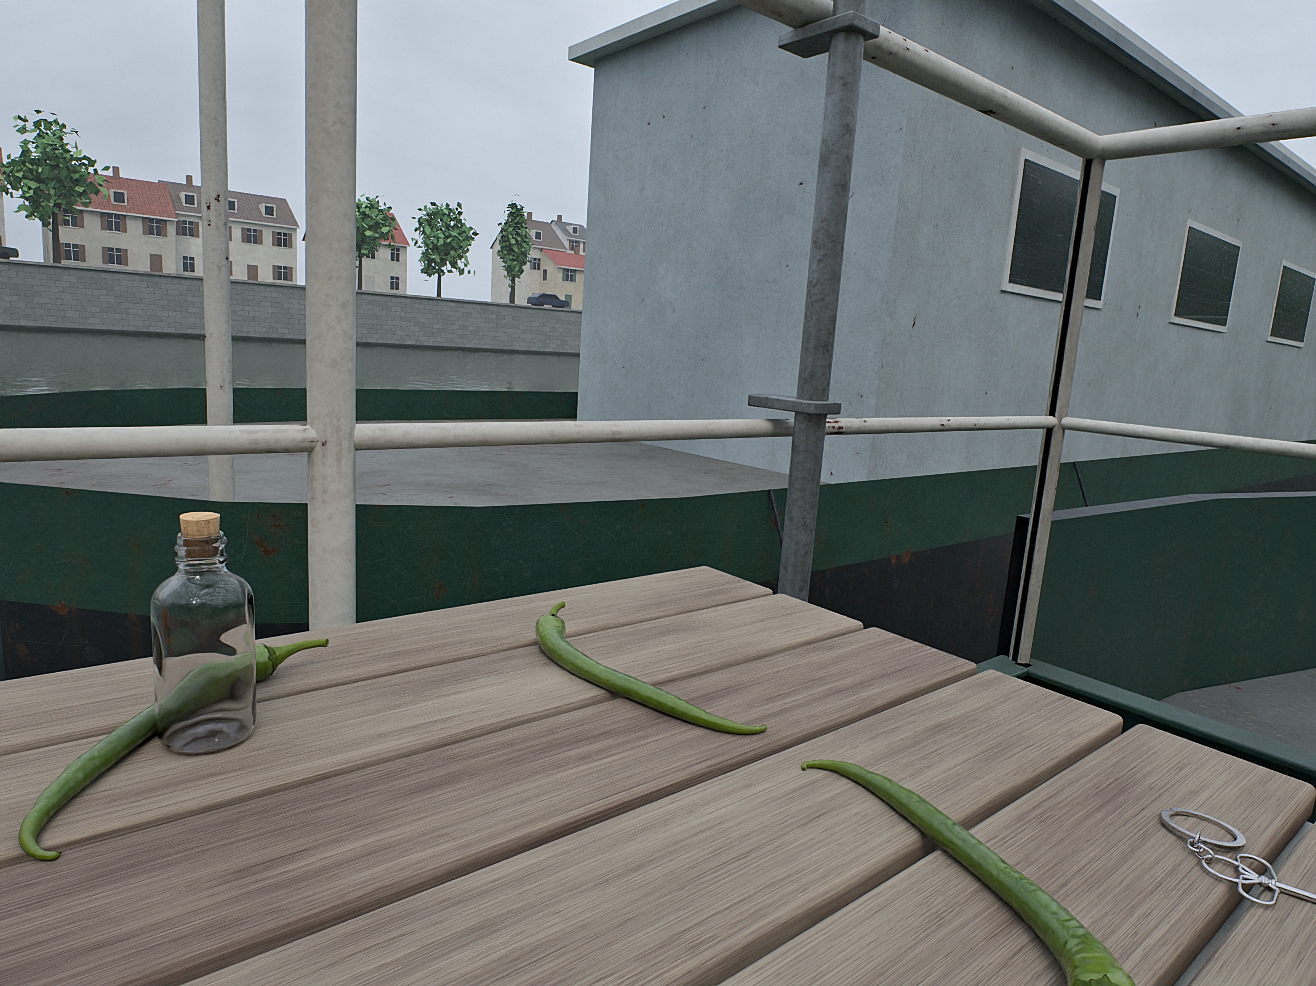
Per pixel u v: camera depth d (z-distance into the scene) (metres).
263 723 0.377
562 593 0.599
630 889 0.279
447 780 0.340
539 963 0.243
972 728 0.420
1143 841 0.326
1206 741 1.058
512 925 0.258
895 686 0.468
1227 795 0.367
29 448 0.429
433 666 0.464
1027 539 1.223
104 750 0.326
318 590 0.542
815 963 0.250
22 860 0.278
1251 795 0.368
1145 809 0.351
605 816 0.330
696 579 0.658
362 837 0.298
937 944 0.261
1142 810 0.350
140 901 0.257
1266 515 1.729
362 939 0.248
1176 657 1.681
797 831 0.319
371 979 0.233
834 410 0.760
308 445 0.522
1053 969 0.253
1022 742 0.407
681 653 0.497
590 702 0.429
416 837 0.300
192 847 0.285
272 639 0.477
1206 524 1.645
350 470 0.537
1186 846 0.325
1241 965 0.259
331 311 0.510
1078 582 1.377
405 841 0.297
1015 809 0.345
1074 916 0.261
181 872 0.272
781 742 0.397
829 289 0.736
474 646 0.487
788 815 0.330
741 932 0.262
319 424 0.522
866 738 0.401
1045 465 1.192
